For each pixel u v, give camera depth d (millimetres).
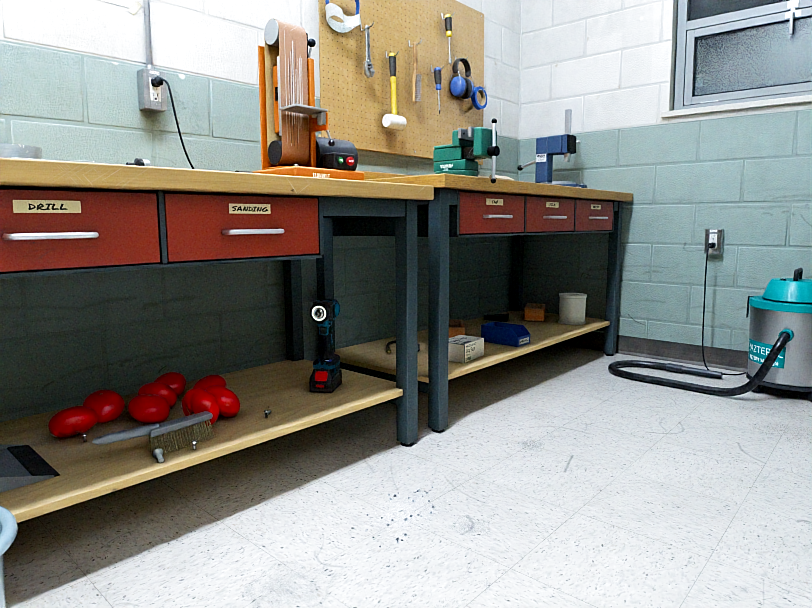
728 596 1048
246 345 2077
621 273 3008
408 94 2549
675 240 2804
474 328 2798
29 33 1475
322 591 1083
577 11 3005
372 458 1709
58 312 1598
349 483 1544
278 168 1627
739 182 2582
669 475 1571
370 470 1625
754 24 2537
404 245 1701
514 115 3272
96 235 1020
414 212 1706
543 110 3206
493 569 1150
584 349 3164
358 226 2199
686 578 1107
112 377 1728
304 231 1414
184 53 1798
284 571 1147
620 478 1558
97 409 1452
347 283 2422
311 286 2278
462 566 1162
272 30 1614
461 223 1896
